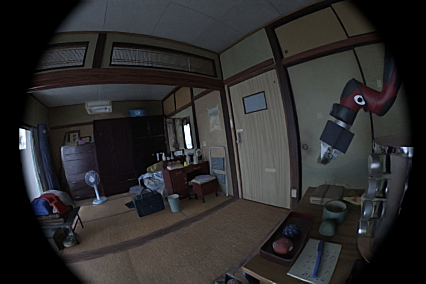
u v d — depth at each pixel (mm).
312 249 258
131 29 1127
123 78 1180
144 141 3267
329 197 436
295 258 243
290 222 412
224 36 1644
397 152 109
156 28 1249
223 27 1446
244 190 2086
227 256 971
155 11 981
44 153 1477
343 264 164
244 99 1900
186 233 1372
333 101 1077
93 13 663
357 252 165
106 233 1229
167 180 2257
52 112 2010
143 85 2810
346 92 361
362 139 892
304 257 242
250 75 1725
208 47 1885
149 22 1117
